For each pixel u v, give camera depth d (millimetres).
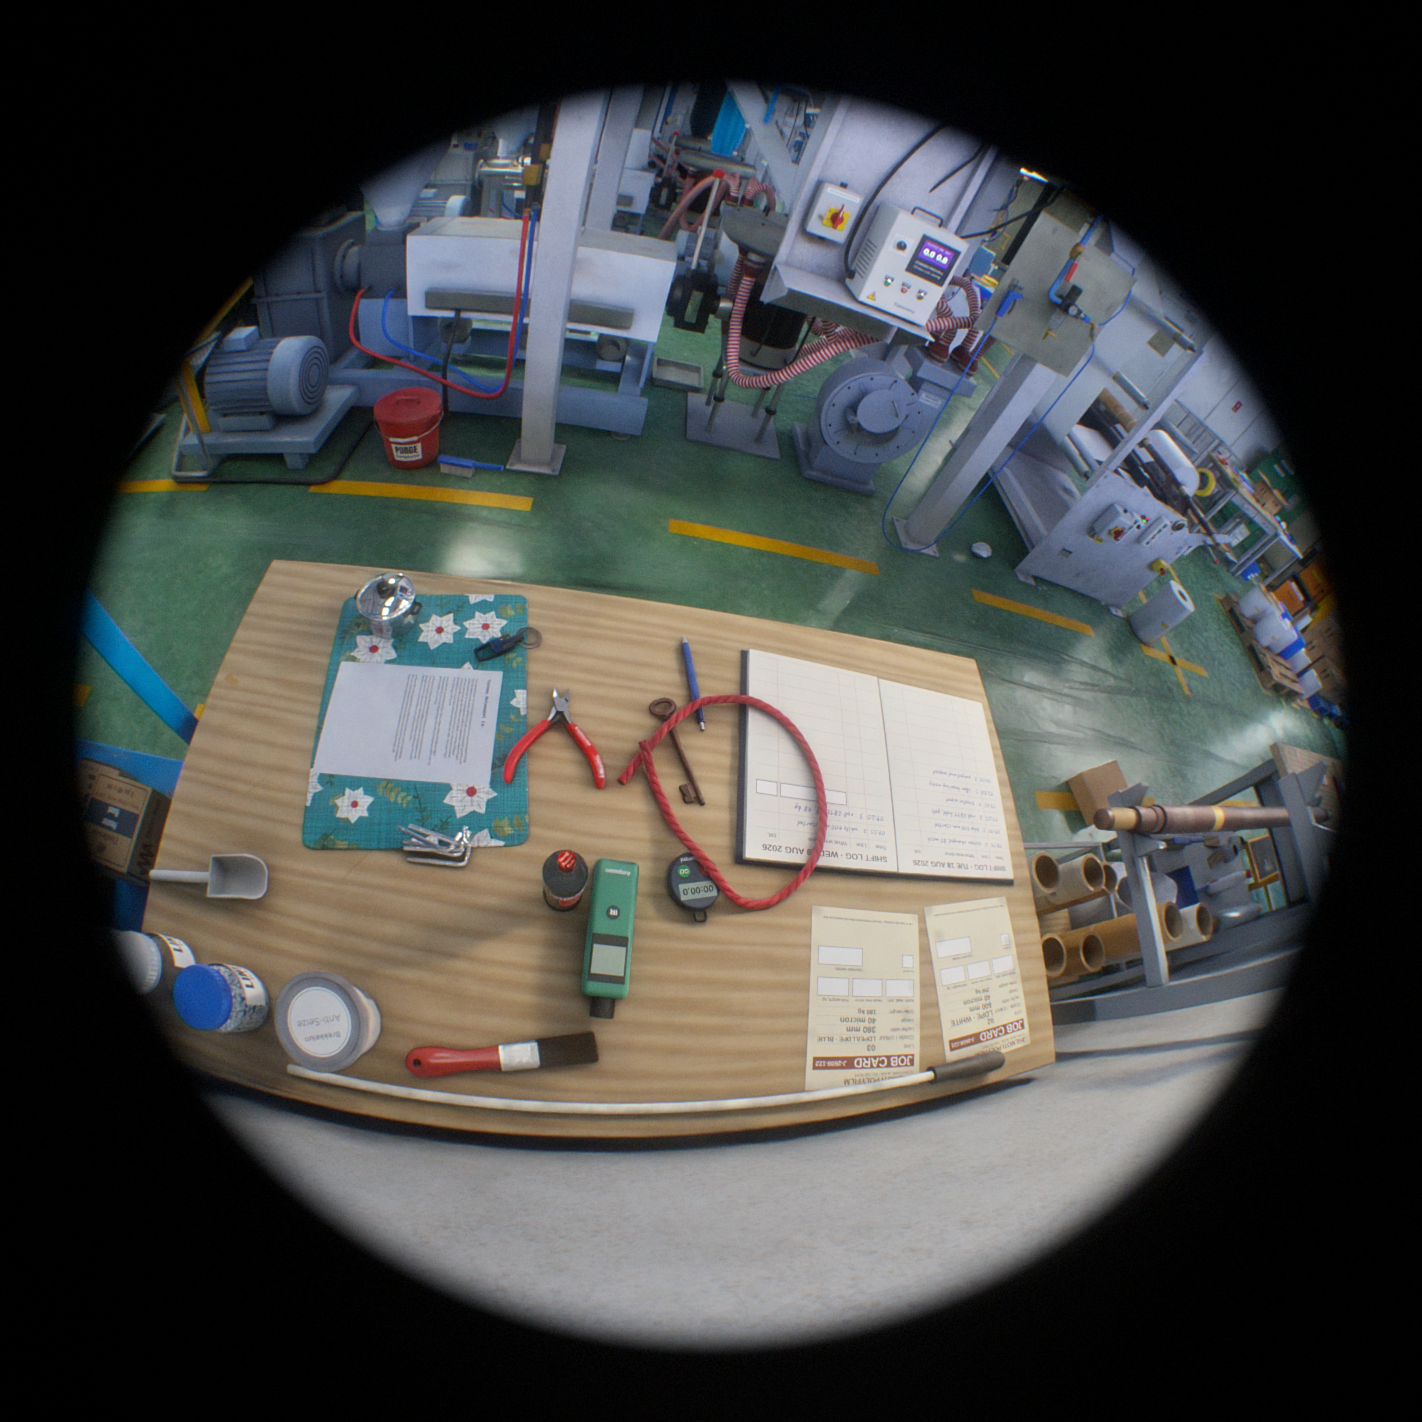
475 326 2258
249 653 558
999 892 686
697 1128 462
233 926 419
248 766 500
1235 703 3061
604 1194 326
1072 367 1606
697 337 3120
